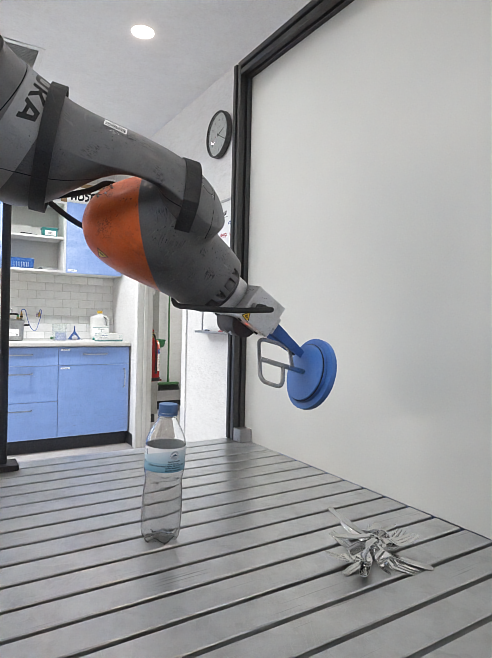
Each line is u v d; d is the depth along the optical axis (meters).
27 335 4.498
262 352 1.329
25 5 2.384
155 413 5.400
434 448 0.862
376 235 0.985
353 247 1.040
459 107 0.830
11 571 0.642
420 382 0.889
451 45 0.845
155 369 4.496
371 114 1.002
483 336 0.787
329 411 1.096
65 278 4.663
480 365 0.790
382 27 0.980
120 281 4.708
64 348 4.100
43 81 0.499
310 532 0.791
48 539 0.741
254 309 0.621
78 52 2.795
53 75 3.068
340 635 0.526
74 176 0.513
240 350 1.398
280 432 1.253
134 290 4.358
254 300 0.665
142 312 4.268
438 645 0.523
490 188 0.781
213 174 3.104
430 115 0.879
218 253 0.636
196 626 0.535
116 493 0.938
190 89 3.212
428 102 0.884
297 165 1.210
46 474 1.042
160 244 0.579
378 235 0.980
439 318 0.857
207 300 0.649
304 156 1.187
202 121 3.249
